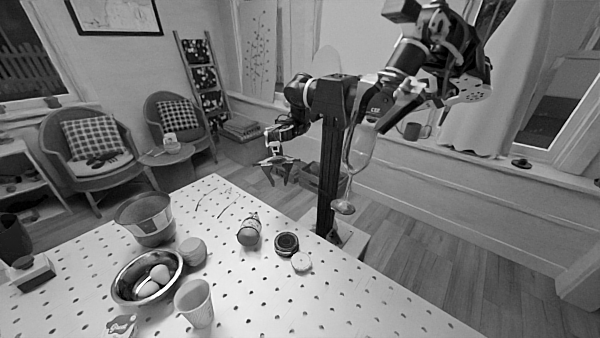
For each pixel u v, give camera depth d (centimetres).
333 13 181.7
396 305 59.6
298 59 216.5
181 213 89.0
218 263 70.6
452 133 149.0
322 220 99.9
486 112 131.9
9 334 53.0
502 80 122.3
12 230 141.9
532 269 149.5
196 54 251.0
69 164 177.8
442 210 173.2
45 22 165.9
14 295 61.6
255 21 232.1
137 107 229.8
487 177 145.3
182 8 230.9
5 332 53.4
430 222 182.3
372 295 61.8
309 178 213.6
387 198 199.1
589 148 120.3
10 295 60.8
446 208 170.6
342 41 185.1
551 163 136.3
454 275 145.1
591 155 120.9
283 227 83.2
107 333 49.0
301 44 207.7
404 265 151.1
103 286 63.2
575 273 127.2
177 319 56.2
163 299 60.3
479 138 139.6
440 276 144.4
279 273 67.2
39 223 176.7
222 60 283.4
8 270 65.5
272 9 214.7
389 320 56.5
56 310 57.7
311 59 205.4
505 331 117.9
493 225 154.7
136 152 196.5
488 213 153.6
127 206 72.5
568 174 127.7
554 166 133.1
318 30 195.6
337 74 71.0
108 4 187.8
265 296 61.3
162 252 66.3
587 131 118.3
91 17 182.9
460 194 160.1
